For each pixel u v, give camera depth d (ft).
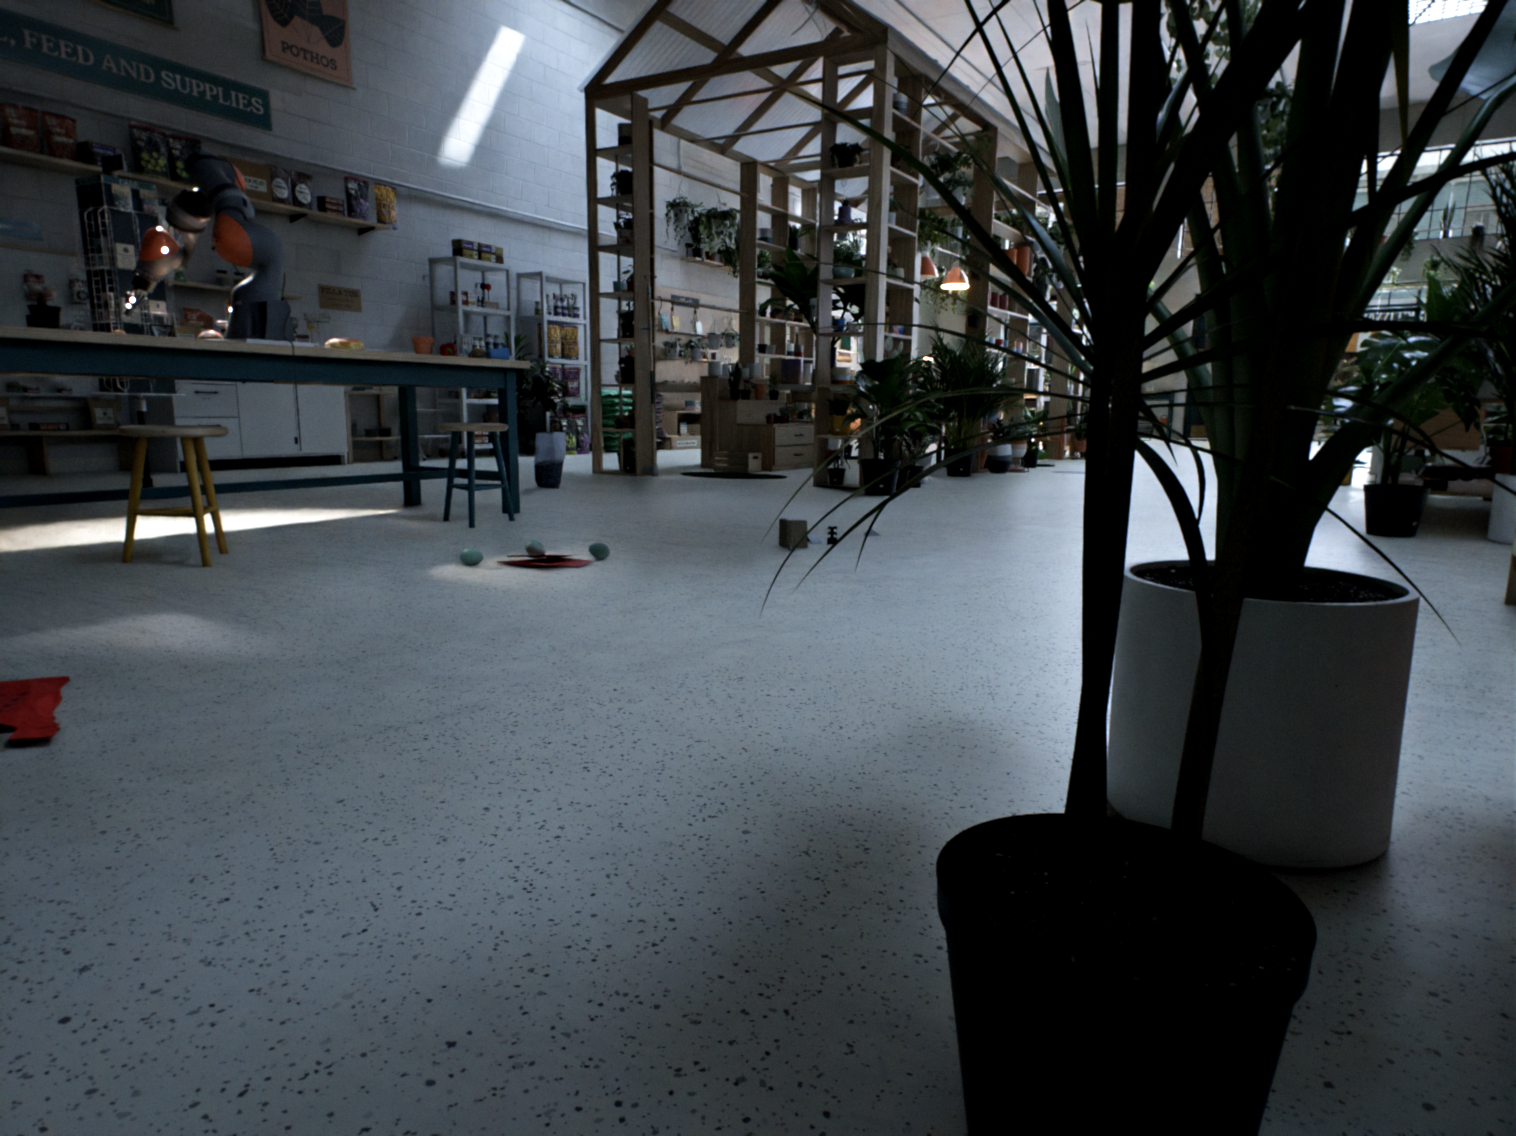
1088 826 2.290
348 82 28.373
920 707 6.192
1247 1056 2.070
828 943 3.478
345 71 28.277
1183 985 2.046
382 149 29.605
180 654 7.261
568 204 36.399
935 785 4.927
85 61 22.944
